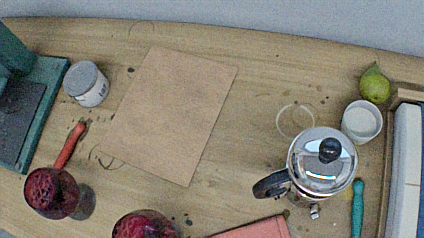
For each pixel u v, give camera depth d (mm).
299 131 555
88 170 578
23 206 562
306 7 559
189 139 574
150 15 696
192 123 586
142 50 676
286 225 489
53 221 542
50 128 629
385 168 488
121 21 723
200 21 679
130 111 615
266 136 560
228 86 608
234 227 502
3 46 575
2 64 640
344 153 331
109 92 643
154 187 548
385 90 509
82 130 603
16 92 651
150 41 683
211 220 512
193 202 529
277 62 619
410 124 445
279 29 640
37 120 616
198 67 635
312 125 556
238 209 514
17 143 593
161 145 577
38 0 716
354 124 521
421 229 377
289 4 564
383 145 521
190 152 564
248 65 624
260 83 604
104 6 696
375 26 548
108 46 696
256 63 624
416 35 530
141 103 619
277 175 372
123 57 676
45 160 599
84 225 533
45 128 631
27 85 654
